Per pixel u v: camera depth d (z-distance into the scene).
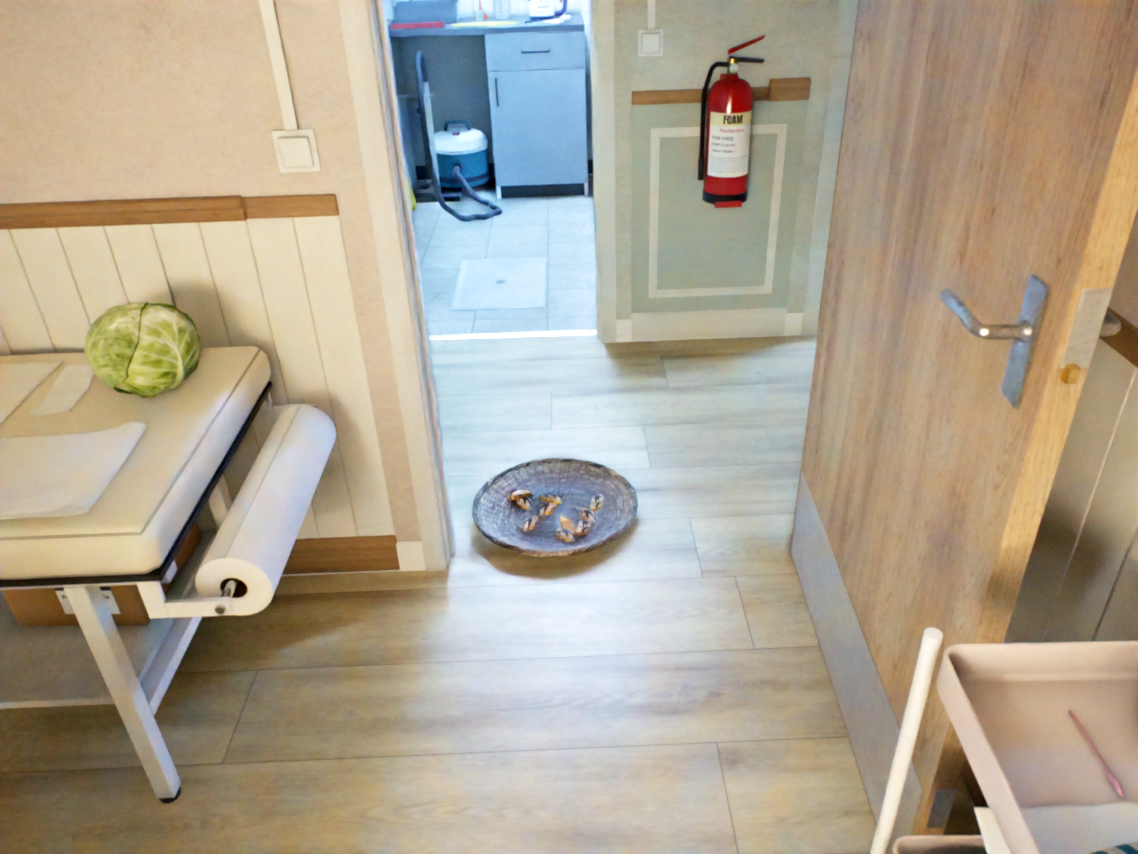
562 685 1.887
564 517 2.353
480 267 4.056
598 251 3.165
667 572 2.193
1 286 1.801
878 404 1.510
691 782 1.672
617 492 2.448
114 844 1.594
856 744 1.679
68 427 1.542
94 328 1.545
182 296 1.824
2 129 1.644
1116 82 0.809
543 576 2.193
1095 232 0.857
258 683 1.916
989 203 1.073
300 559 2.195
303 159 1.678
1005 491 1.046
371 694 1.881
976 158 1.106
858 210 1.600
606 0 2.718
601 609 2.086
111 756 1.761
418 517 2.130
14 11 1.541
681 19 2.763
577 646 1.985
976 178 1.107
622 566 2.218
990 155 1.067
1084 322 0.906
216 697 1.885
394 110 1.689
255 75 1.608
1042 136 0.943
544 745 1.755
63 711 1.864
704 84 2.770
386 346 1.903
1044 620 1.348
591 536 2.309
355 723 1.815
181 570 1.866
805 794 1.643
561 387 3.042
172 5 1.544
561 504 2.448
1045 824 0.763
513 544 2.259
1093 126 0.847
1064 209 0.903
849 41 2.801
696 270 3.200
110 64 1.591
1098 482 1.203
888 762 1.493
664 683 1.884
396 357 1.902
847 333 1.686
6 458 1.450
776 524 2.348
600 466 2.524
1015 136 1.003
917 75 1.299
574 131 4.770
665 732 1.774
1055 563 1.311
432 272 4.027
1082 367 0.934
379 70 1.610
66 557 1.290
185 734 1.803
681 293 3.241
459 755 1.740
